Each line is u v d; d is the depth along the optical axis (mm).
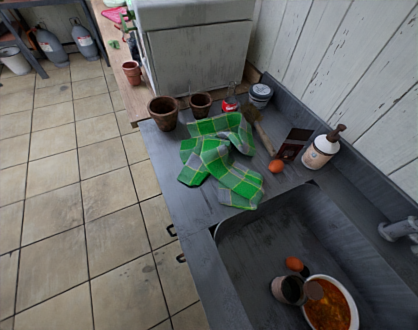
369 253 501
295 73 671
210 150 583
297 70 659
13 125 1887
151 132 691
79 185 1534
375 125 497
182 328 1054
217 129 692
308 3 547
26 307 1082
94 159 1688
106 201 1465
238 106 740
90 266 1211
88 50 2506
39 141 1783
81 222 1367
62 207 1425
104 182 1559
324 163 588
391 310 492
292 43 641
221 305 407
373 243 493
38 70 2266
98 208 1431
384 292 496
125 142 1814
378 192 531
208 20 606
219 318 394
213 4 576
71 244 1281
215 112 764
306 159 610
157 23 560
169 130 687
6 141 1767
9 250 1246
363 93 497
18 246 1262
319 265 608
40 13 2309
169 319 1076
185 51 655
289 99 716
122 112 2055
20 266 1197
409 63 399
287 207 715
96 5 1413
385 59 432
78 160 1679
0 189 1490
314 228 659
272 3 660
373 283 517
